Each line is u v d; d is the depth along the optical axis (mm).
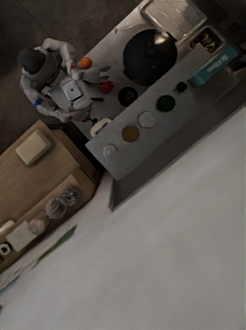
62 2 3091
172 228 589
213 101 1495
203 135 1044
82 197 1881
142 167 1413
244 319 287
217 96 1501
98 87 2117
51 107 2035
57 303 710
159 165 1162
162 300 411
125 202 1086
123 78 2132
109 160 1628
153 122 1450
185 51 2038
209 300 344
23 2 3178
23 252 1981
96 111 2183
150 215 755
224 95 1435
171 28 2048
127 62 1873
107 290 567
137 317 420
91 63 2124
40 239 1953
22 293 1064
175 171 939
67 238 1315
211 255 416
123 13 2969
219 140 871
